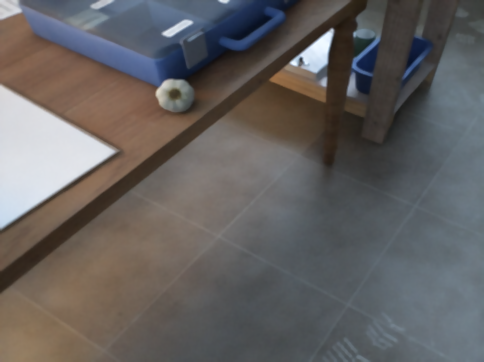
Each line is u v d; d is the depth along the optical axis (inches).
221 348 46.32
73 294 49.51
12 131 23.32
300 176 61.64
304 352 46.36
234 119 68.46
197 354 45.86
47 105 24.88
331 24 32.54
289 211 57.75
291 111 70.12
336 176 61.88
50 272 51.10
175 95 24.03
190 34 24.72
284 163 63.08
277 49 29.07
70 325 47.30
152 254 53.03
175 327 47.56
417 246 55.06
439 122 69.65
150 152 22.91
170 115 24.72
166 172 61.20
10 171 21.61
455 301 50.61
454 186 61.45
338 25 44.86
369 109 62.24
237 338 47.03
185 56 25.24
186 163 62.38
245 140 65.69
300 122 68.59
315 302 49.88
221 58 28.23
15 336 46.36
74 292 49.67
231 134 66.37
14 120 23.84
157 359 45.42
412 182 61.66
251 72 27.44
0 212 20.08
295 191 59.91
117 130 23.83
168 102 24.09
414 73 67.59
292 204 58.49
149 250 53.36
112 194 21.81
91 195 21.03
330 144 59.52
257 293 50.32
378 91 59.13
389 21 50.98
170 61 24.85
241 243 54.41
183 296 49.80
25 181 21.25
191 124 24.35
